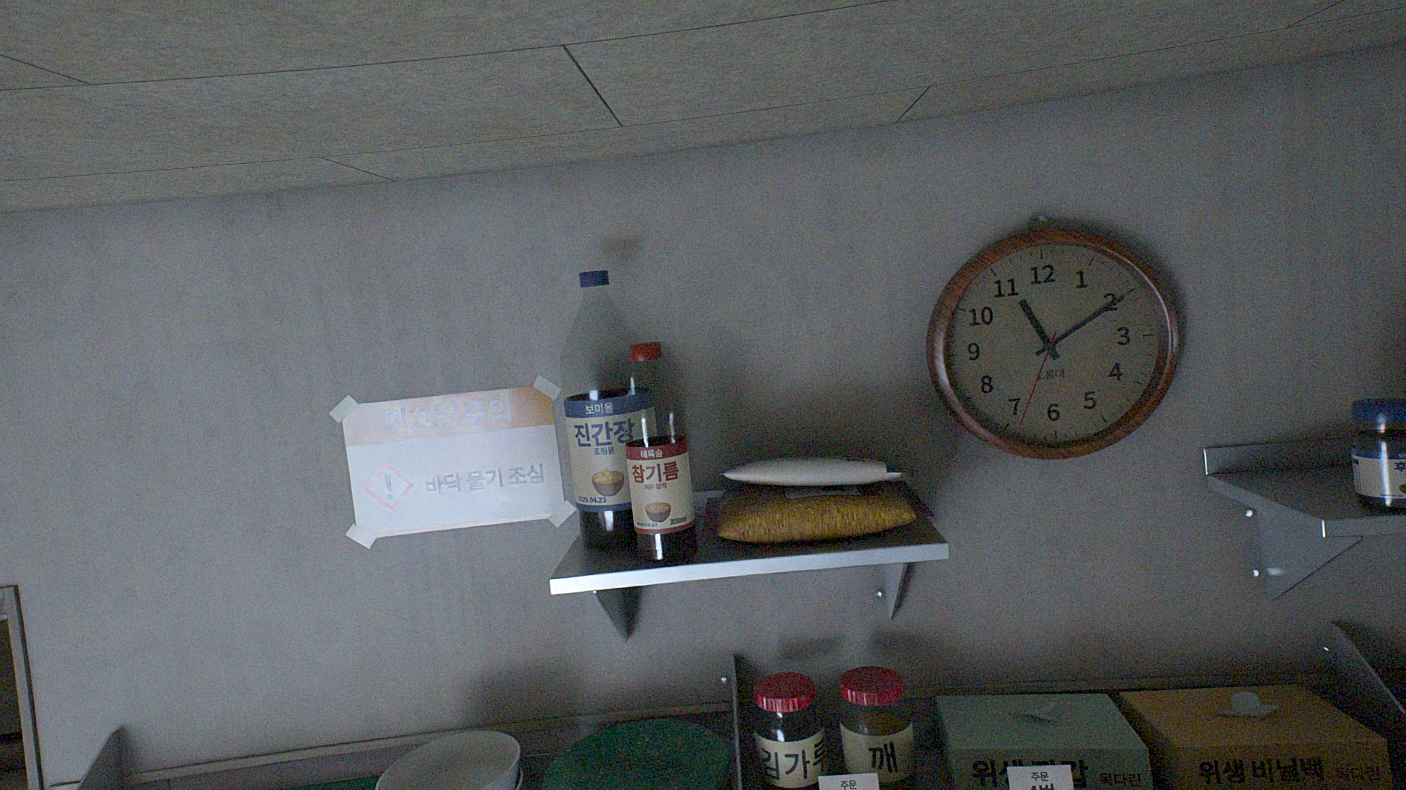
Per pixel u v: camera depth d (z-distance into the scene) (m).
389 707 1.186
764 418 1.130
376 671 1.183
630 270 1.121
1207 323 1.096
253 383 1.155
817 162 1.098
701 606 1.156
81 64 0.583
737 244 1.112
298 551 1.173
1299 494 0.996
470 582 1.167
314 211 1.132
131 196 1.084
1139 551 1.124
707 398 1.131
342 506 1.165
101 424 1.168
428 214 1.126
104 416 1.167
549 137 0.926
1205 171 1.081
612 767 1.097
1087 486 1.120
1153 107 1.077
